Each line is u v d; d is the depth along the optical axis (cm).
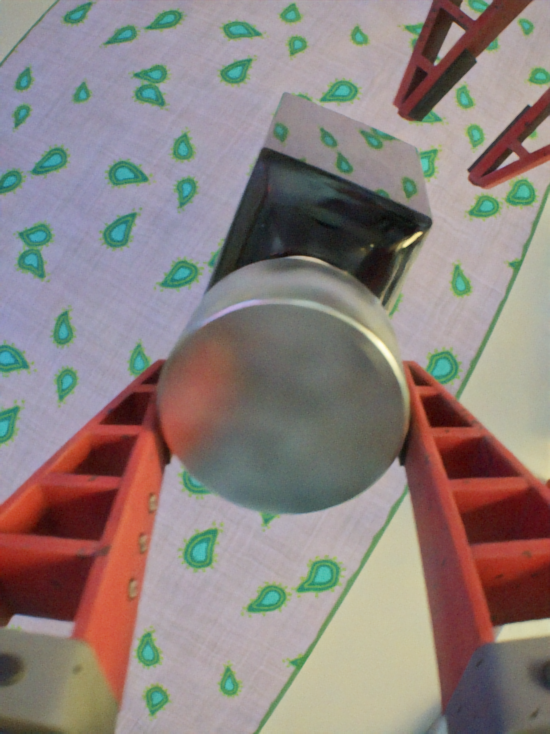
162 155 50.8
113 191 50.1
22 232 49.3
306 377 9.2
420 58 11.5
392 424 9.5
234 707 44.1
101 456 10.3
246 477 10.2
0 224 49.4
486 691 5.7
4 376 47.4
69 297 48.6
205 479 10.3
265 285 9.3
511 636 44.3
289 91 52.3
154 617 45.0
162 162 50.7
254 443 9.9
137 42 52.7
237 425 9.7
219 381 9.4
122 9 53.4
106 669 6.8
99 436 10.0
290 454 9.9
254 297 8.8
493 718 5.3
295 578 46.0
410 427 10.6
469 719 6.0
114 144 50.8
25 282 48.7
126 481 8.8
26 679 5.7
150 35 52.9
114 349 48.1
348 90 52.6
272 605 45.6
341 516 46.8
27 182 50.0
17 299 48.4
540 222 51.5
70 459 9.6
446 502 8.4
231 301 9.0
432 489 8.8
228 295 9.4
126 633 7.9
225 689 44.3
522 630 44.4
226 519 46.5
